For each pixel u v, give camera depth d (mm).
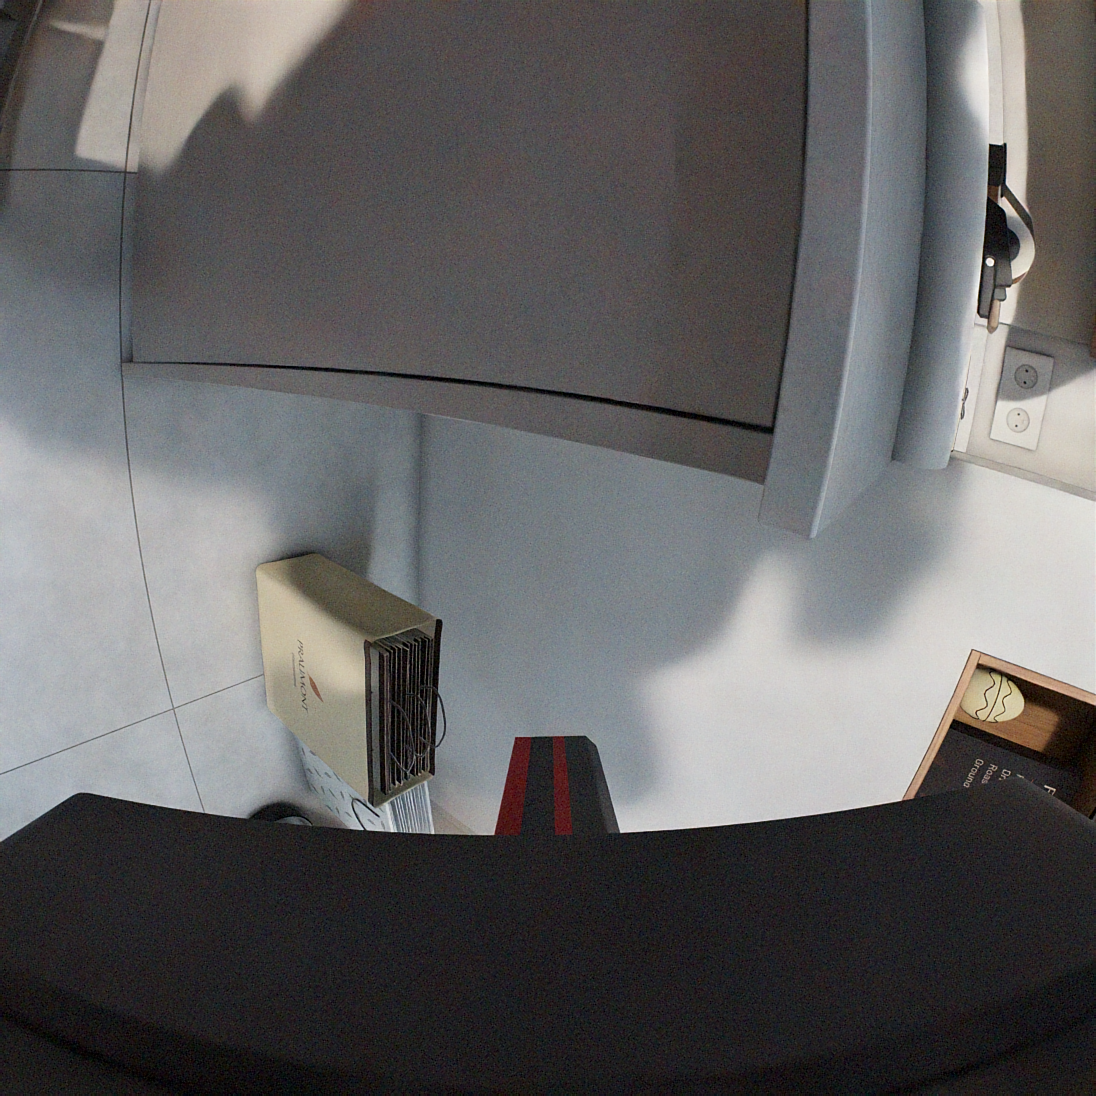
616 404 212
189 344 482
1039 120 493
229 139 364
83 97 485
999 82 502
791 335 151
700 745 930
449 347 259
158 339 549
